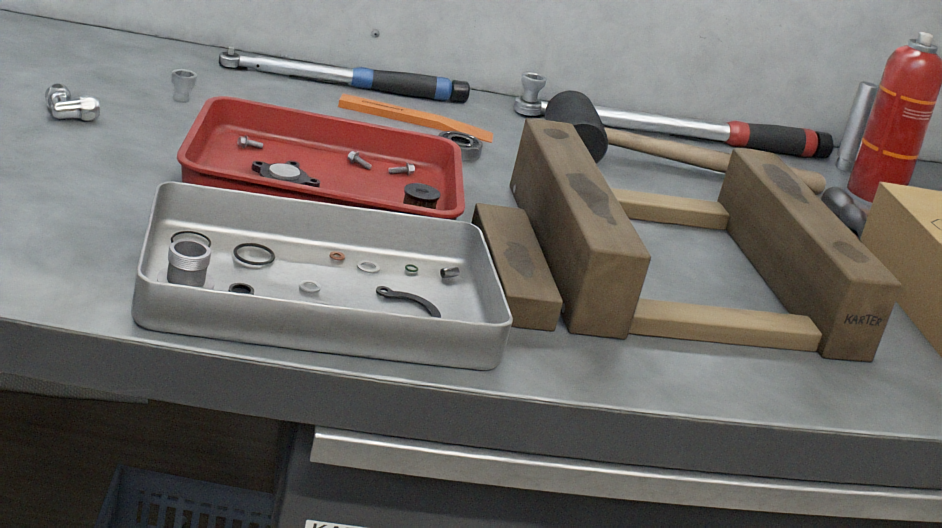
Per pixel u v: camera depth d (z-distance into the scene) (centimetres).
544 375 78.0
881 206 104.7
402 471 75.6
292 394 74.6
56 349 73.6
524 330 83.7
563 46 135.4
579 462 76.3
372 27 134.6
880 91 120.6
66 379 74.2
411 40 135.1
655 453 76.3
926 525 82.0
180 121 111.2
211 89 121.2
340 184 102.7
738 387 80.2
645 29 134.9
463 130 121.5
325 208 90.0
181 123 110.7
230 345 75.0
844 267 85.8
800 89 137.2
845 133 130.9
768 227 99.3
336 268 87.6
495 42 135.2
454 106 129.9
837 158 132.3
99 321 74.7
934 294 92.1
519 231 93.9
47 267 80.1
